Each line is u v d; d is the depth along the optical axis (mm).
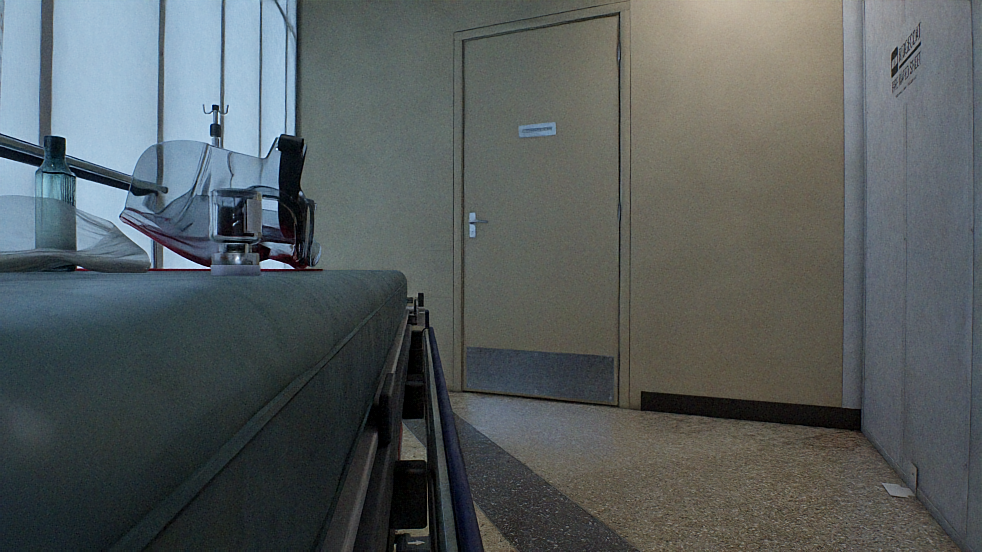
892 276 2095
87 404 83
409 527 508
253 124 2883
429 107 3442
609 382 3021
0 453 64
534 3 3162
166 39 1870
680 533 1553
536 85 3178
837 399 2573
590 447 2320
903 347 1950
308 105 3828
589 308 3064
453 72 3374
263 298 213
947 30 1552
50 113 1272
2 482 62
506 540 1517
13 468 64
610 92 3008
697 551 1451
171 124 1921
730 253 2758
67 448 73
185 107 2039
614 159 3003
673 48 2859
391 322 774
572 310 3103
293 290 264
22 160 1037
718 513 1680
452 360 3390
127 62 1622
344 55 3702
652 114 2905
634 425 2646
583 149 3071
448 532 292
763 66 2689
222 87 2413
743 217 2733
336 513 303
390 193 3561
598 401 3047
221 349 144
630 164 2961
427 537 1068
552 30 3137
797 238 2637
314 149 3808
